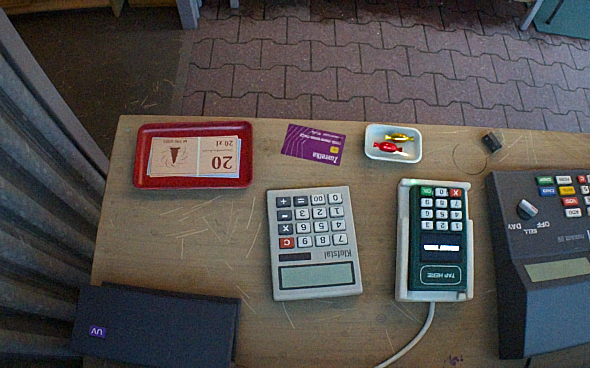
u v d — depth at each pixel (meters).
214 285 0.593
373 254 0.609
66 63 1.878
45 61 1.888
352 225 0.612
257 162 0.674
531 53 1.896
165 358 0.469
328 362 0.542
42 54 1.908
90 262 0.925
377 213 0.636
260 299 0.584
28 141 0.672
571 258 0.528
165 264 0.606
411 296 0.553
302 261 0.587
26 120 0.656
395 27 1.948
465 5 2.025
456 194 0.595
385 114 1.745
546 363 0.518
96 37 1.940
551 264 0.522
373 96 1.783
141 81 1.821
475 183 0.654
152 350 0.473
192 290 0.589
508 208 0.586
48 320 0.708
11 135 0.596
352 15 1.979
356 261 0.585
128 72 1.844
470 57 1.876
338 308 0.576
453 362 0.532
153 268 0.603
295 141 0.688
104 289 0.511
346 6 2.004
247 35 1.927
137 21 1.975
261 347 0.553
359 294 0.584
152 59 1.871
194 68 1.852
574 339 0.461
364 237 0.621
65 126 0.788
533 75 1.838
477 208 0.635
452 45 1.905
